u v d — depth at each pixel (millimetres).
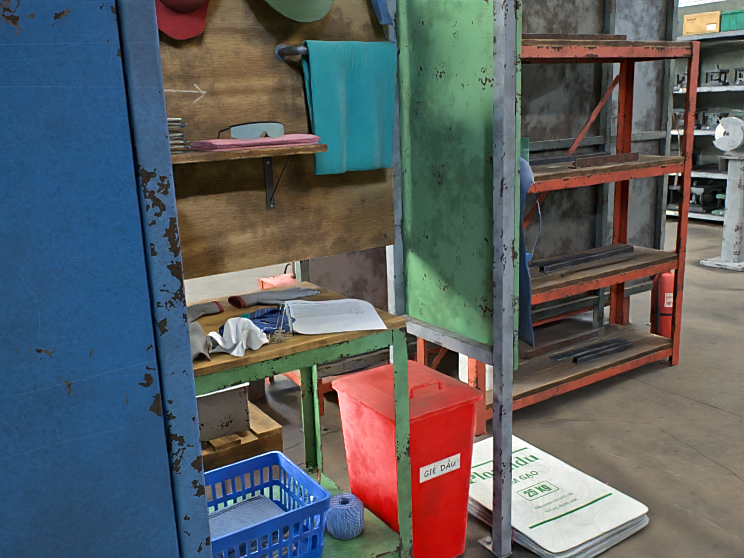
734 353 3625
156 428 387
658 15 3711
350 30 2053
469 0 1882
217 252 1955
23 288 338
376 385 2043
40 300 343
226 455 2600
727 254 5398
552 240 3583
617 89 3643
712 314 4265
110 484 378
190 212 1894
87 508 374
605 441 2766
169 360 386
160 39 1774
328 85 1915
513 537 2168
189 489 406
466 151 1988
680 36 6900
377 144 2027
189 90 1835
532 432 2865
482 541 2164
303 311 1785
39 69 325
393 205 2244
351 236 2180
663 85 3824
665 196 3948
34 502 359
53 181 337
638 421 2922
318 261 2872
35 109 327
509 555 2101
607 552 2097
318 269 2879
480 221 1987
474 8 1871
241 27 1879
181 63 1812
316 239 2116
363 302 1857
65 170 339
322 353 1592
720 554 2067
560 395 3207
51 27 325
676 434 2798
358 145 2011
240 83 1905
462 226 2055
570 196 3597
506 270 1889
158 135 361
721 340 3819
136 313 370
